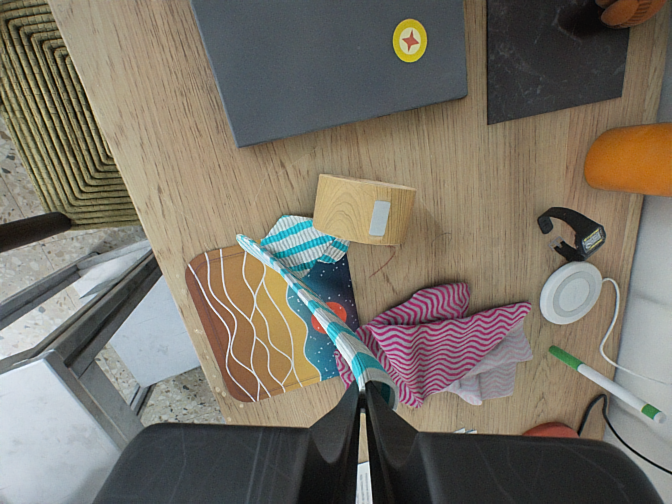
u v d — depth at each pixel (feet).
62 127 1.611
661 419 1.142
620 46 1.131
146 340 2.718
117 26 0.798
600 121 1.219
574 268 1.381
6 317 1.957
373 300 1.231
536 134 1.172
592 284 1.436
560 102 1.145
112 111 0.849
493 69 1.049
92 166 1.688
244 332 1.140
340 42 0.854
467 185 1.171
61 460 1.051
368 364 0.416
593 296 1.464
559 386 1.670
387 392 0.502
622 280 1.528
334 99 0.896
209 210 0.987
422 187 1.131
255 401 1.244
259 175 0.989
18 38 1.466
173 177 0.934
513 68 1.064
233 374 1.183
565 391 1.695
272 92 0.854
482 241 1.266
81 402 1.012
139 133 0.879
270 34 0.811
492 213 1.235
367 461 1.507
